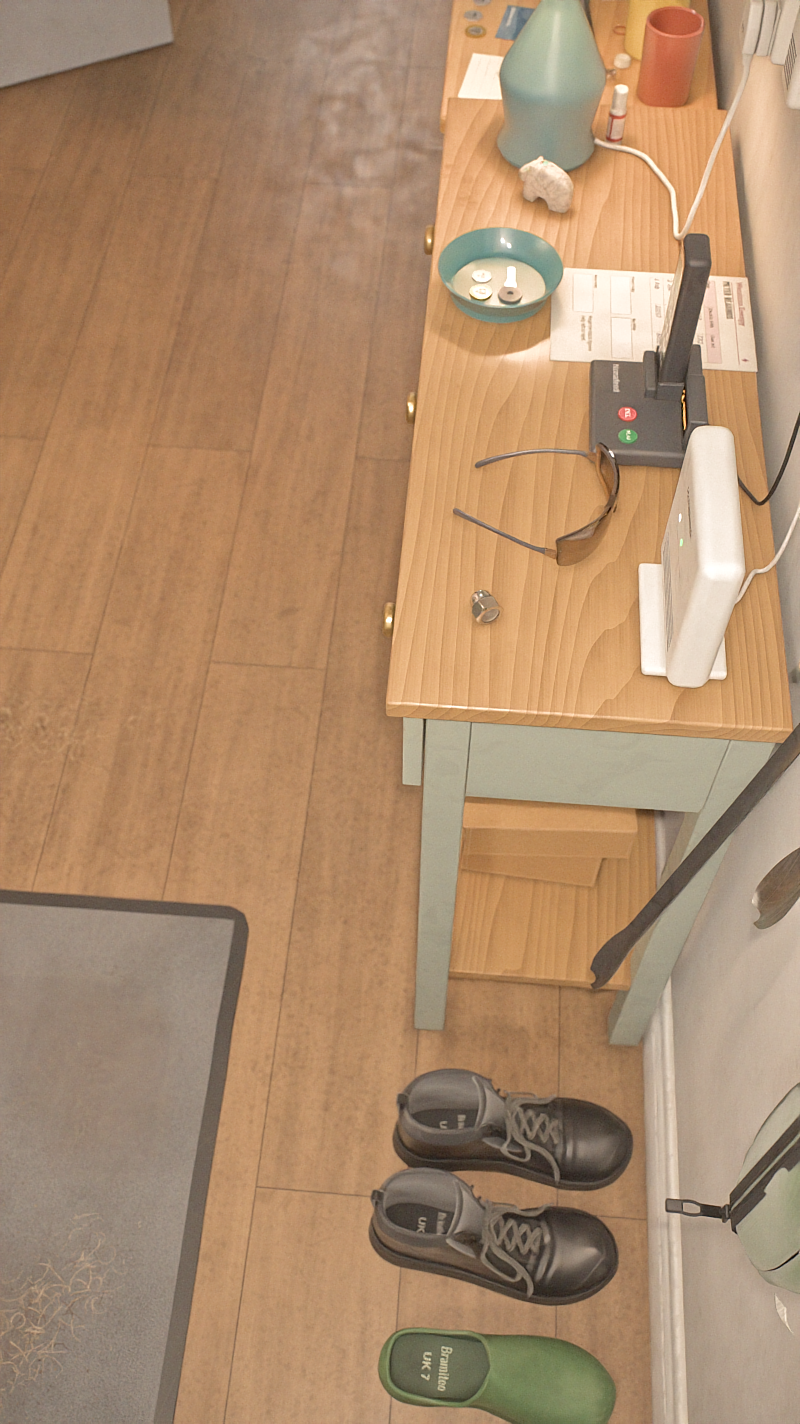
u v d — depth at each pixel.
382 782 1.978
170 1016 1.762
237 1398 1.514
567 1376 1.462
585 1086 1.719
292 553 2.231
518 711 1.089
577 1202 1.637
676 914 1.407
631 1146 1.631
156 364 2.494
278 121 2.943
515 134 1.487
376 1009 1.777
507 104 1.463
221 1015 1.769
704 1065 1.435
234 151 2.879
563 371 1.319
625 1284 1.584
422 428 1.273
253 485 2.319
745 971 1.275
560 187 1.436
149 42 3.088
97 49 3.043
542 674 1.109
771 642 1.129
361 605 2.168
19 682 2.079
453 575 1.170
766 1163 0.814
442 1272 1.571
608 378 1.284
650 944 1.477
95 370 2.484
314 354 2.511
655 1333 1.518
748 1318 1.174
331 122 2.942
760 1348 1.127
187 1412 1.506
